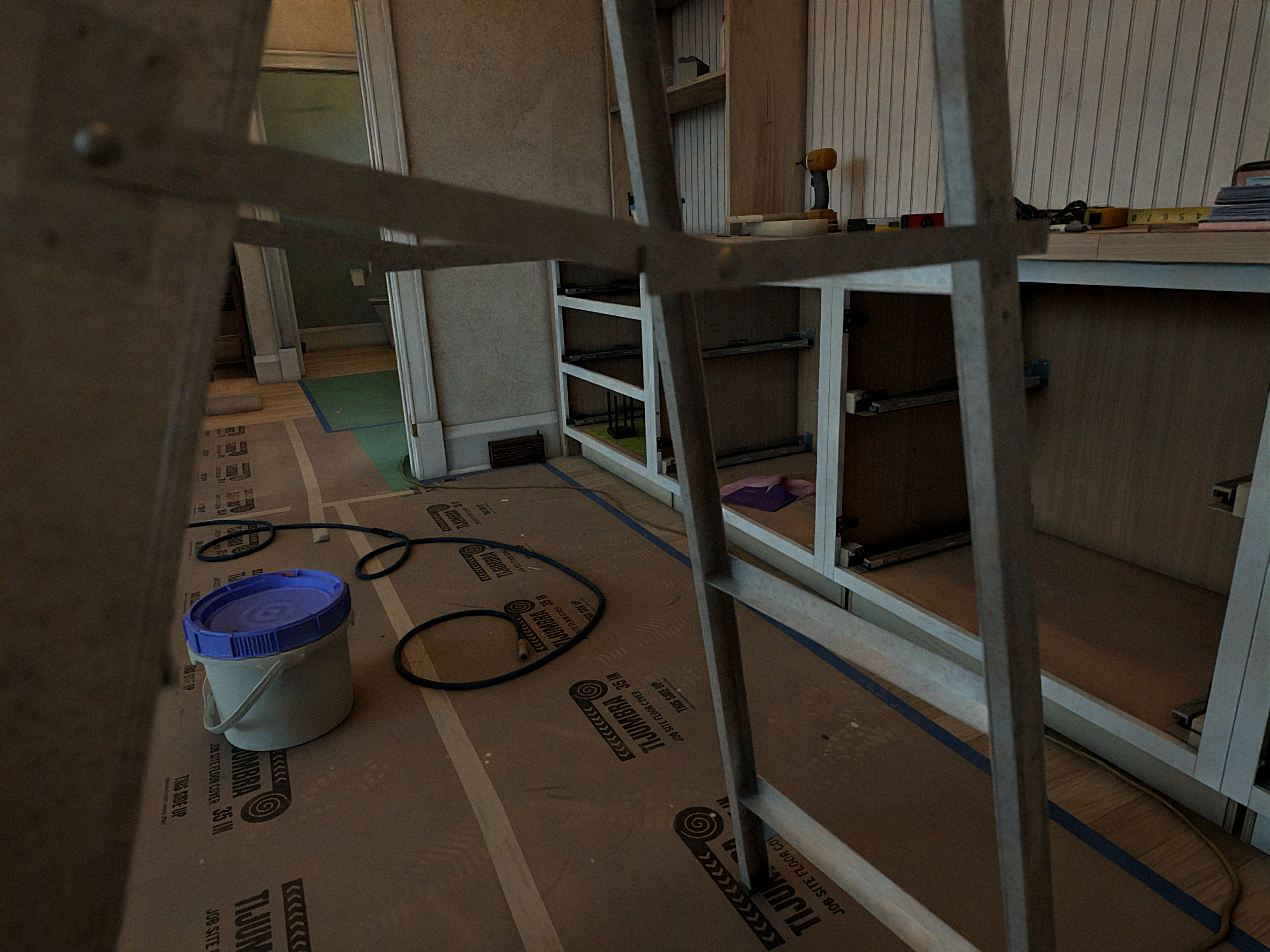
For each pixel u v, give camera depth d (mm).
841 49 2455
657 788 1429
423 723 1651
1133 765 1400
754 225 2396
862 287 592
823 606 839
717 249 359
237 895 1236
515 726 1627
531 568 2383
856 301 1791
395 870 1271
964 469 2085
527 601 2174
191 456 268
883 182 2393
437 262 721
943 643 1761
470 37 2984
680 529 2639
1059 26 1834
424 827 1360
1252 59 1513
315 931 1165
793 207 2714
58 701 259
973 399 541
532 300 3341
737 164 2581
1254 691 1129
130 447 258
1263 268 1032
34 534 248
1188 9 1594
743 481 2591
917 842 1280
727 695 1065
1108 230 1342
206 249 260
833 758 1488
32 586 250
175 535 269
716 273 362
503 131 3120
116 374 252
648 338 2614
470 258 736
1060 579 1821
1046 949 724
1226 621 1146
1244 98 1535
